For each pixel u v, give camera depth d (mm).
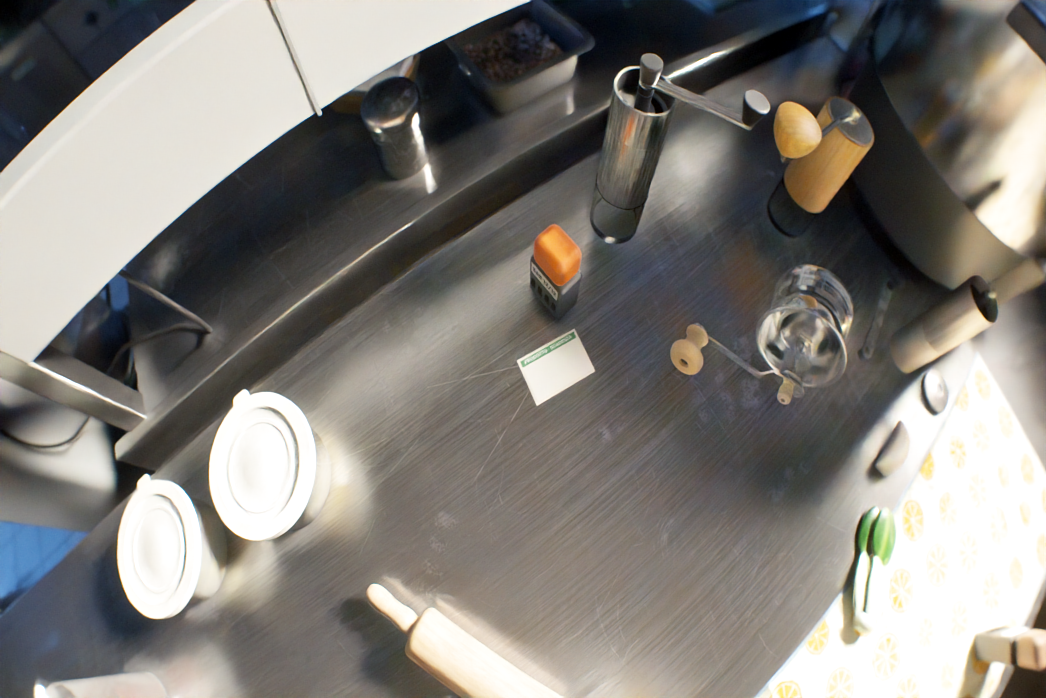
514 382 410
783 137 295
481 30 556
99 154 188
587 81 577
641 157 343
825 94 548
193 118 222
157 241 513
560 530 369
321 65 259
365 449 392
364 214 509
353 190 521
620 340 422
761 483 376
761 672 322
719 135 508
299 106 271
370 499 378
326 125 562
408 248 459
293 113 272
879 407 395
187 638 330
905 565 340
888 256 455
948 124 298
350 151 543
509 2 311
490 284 442
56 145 165
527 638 341
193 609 340
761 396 402
